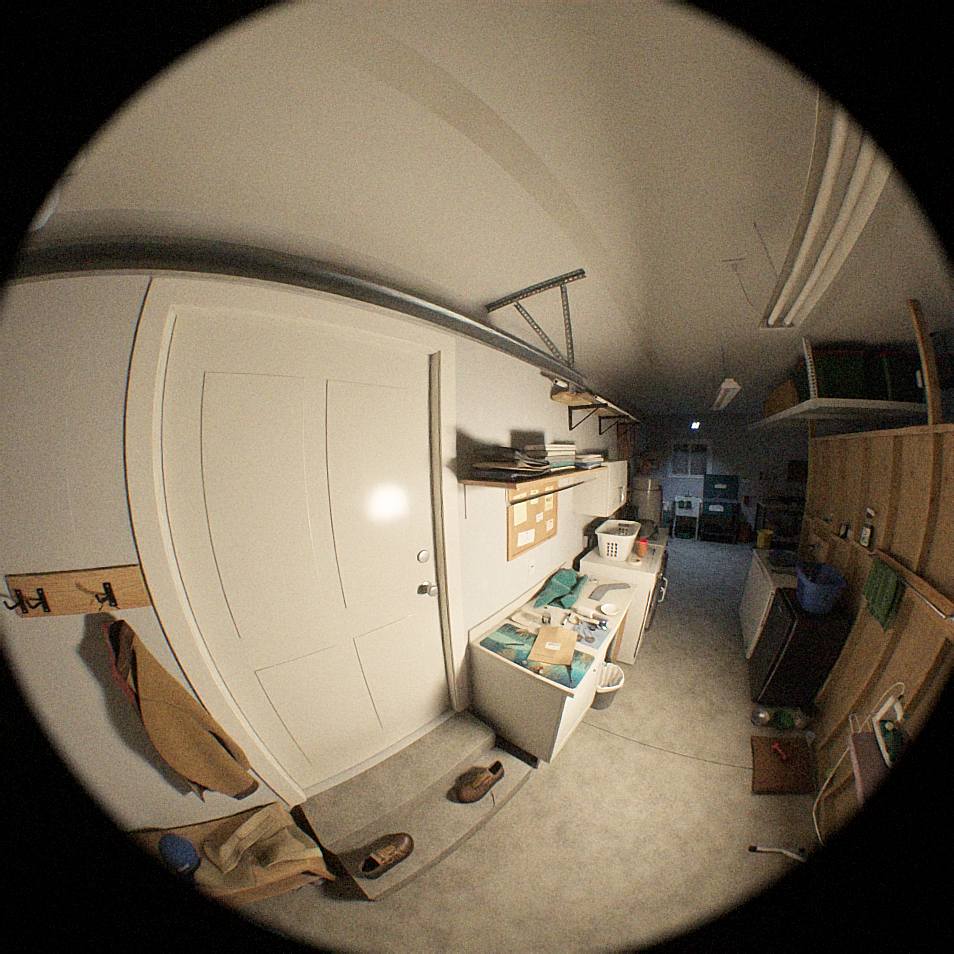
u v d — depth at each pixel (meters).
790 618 0.893
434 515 1.184
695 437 4.852
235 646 0.543
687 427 4.959
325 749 0.679
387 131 0.309
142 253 0.113
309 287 0.325
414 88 0.200
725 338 1.304
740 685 1.149
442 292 1.099
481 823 0.608
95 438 0.247
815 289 0.283
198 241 0.164
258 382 0.636
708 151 0.238
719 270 0.706
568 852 0.414
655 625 2.295
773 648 0.972
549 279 1.035
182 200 0.240
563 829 0.558
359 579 0.910
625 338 1.623
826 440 1.274
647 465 4.441
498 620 1.457
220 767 0.275
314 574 0.782
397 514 1.040
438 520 1.167
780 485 3.553
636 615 1.805
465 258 0.897
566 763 1.004
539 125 0.310
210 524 0.538
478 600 1.348
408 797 0.639
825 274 0.219
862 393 0.643
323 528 0.820
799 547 1.619
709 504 4.296
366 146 0.341
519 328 1.564
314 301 0.685
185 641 0.391
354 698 0.839
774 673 0.875
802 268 0.242
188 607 0.445
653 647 1.967
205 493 0.530
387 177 0.461
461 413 1.224
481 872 0.344
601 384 2.793
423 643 1.133
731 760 0.606
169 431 0.444
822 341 0.840
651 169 0.371
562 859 0.379
